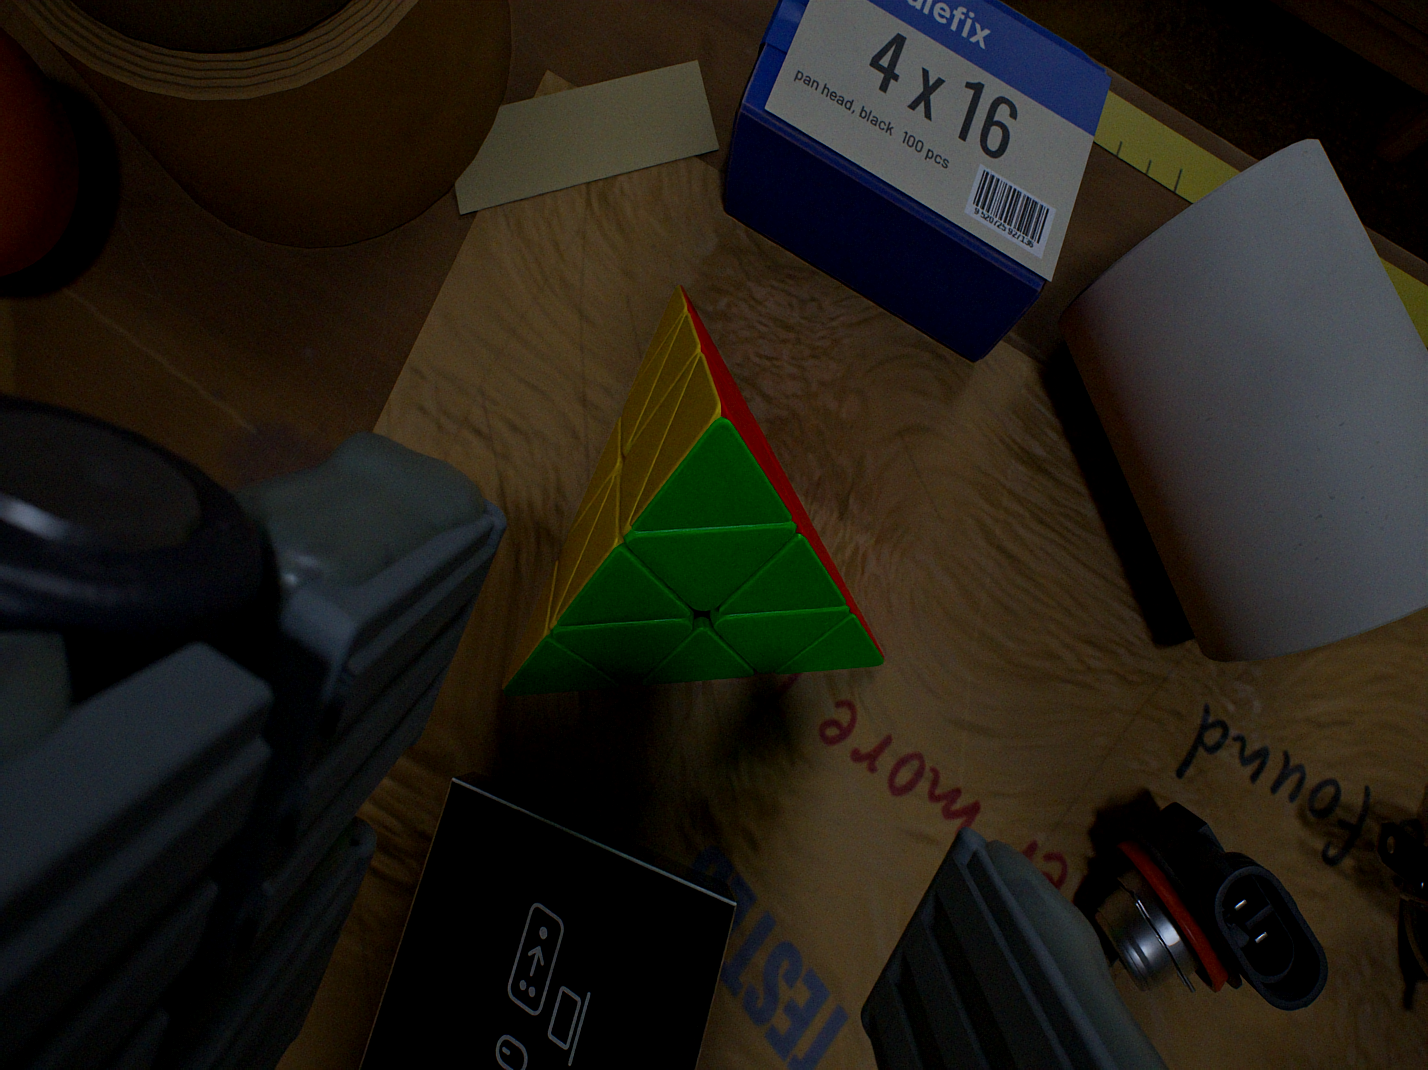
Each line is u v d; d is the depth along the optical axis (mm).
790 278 201
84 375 180
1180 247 154
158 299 184
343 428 183
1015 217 168
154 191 189
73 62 147
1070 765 186
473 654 177
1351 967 184
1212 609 166
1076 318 177
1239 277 149
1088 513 198
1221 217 150
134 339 182
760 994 170
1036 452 199
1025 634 190
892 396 198
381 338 188
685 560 136
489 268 193
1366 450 142
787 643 168
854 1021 171
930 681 186
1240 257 149
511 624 179
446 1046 144
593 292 195
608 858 153
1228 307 150
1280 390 147
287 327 186
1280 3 1192
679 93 207
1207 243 151
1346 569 144
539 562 182
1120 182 217
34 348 180
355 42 149
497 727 175
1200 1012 179
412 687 52
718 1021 168
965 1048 56
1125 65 1275
